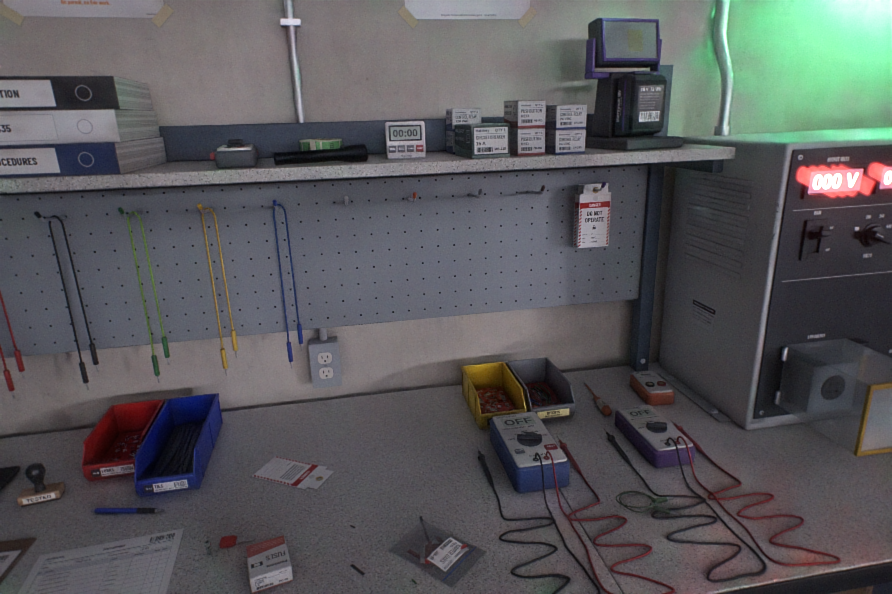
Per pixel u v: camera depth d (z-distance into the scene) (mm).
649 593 849
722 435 1246
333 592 867
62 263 1212
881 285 1209
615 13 1344
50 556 958
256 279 1299
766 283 1160
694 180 1359
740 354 1253
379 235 1324
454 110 1171
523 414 1237
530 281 1431
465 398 1425
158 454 1212
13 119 908
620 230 1438
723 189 1257
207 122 1243
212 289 1286
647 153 1119
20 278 1205
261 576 867
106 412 1263
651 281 1483
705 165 1199
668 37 1384
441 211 1336
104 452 1229
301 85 1244
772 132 1509
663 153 1126
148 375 1376
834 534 957
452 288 1396
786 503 1032
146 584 893
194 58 1204
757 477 1105
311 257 1308
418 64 1292
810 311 1193
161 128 1185
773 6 1412
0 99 896
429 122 1284
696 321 1398
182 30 1186
